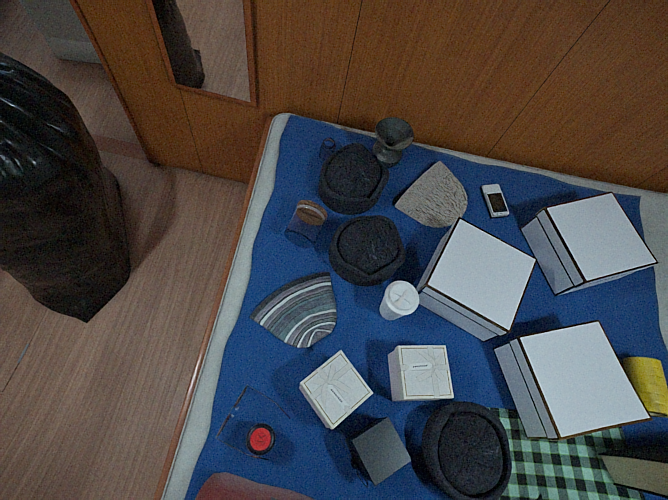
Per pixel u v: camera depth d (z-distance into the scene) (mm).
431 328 1223
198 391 1082
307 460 1041
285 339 1135
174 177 1983
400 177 1421
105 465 1503
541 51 1180
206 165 1944
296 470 1030
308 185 1355
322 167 1306
